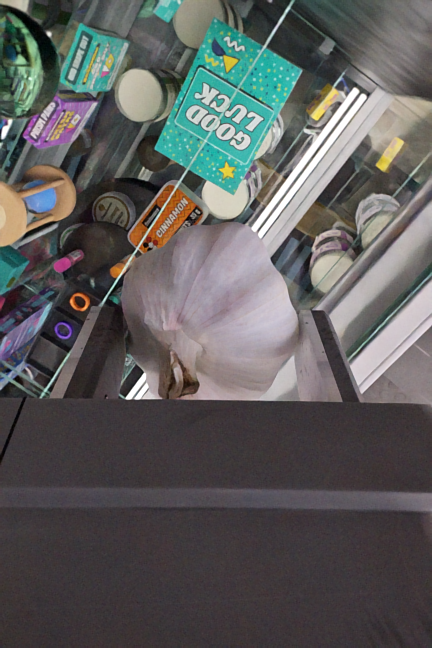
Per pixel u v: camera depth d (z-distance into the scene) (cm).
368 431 10.3
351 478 9.4
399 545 8.6
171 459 9.6
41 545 8.5
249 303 14.9
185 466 9.5
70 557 8.3
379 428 10.3
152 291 15.3
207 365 15.2
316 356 14.4
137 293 15.5
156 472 9.4
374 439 10.1
